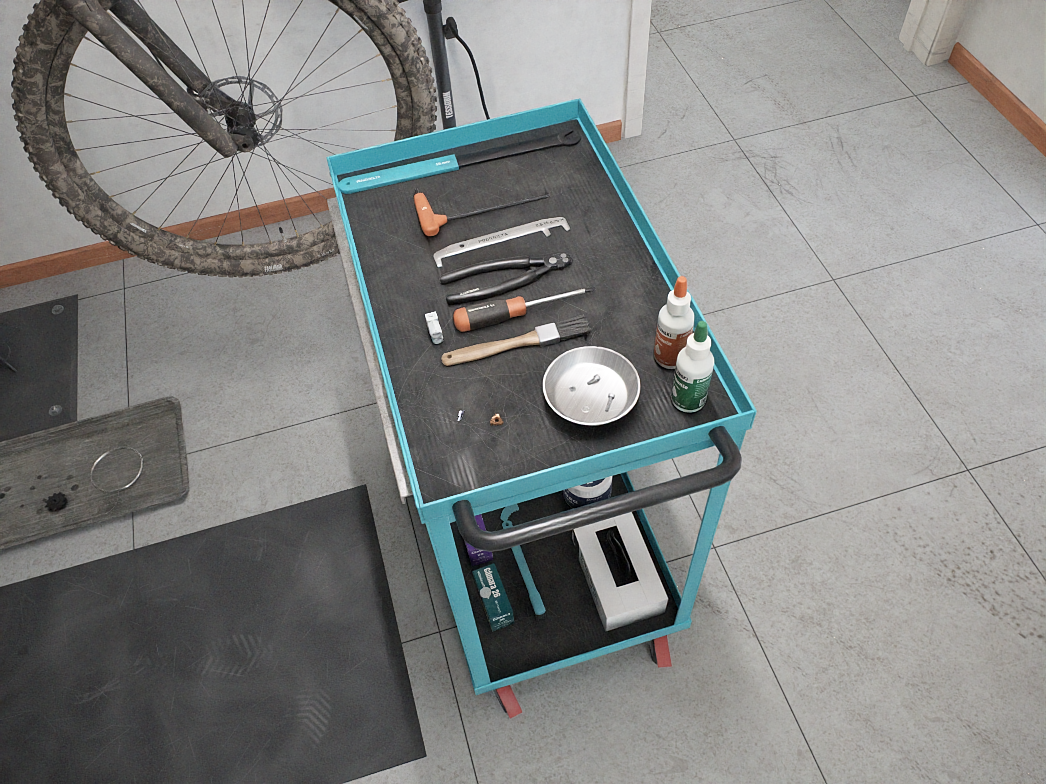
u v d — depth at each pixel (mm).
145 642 1786
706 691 1673
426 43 2213
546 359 1133
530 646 1613
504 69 2340
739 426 1047
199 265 1777
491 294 1194
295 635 1777
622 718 1652
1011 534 1826
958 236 2330
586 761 1611
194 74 1535
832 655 1700
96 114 2109
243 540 1910
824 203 2431
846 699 1650
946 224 2359
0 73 1968
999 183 2440
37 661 1775
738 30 2936
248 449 2055
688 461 1972
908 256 2298
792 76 2774
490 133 1396
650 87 2780
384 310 1198
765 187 2482
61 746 1673
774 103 2700
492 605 1590
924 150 2537
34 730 1694
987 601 1746
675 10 3026
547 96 2449
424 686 1708
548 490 1111
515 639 1622
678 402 1058
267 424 2094
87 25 1292
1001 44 2555
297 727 1670
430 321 1141
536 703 1677
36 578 1884
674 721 1644
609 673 1703
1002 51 2559
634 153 2598
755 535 1858
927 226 2358
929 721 1619
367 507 1942
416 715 1671
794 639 1722
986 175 2461
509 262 1221
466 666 1726
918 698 1644
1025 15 2442
